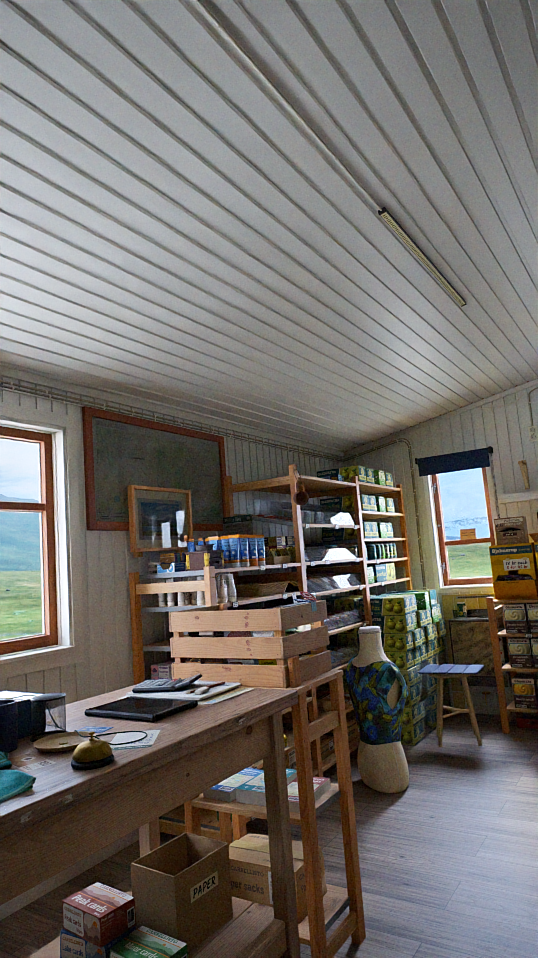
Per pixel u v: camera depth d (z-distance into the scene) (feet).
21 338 8.120
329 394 12.919
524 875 7.698
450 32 5.161
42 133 5.162
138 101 5.078
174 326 8.788
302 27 4.780
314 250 7.761
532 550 13.794
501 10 5.040
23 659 8.291
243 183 6.285
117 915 5.285
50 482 9.425
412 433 16.863
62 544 9.270
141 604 10.360
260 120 5.558
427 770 11.662
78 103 4.980
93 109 5.084
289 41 4.870
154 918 5.438
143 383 10.311
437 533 16.477
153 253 7.042
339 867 8.254
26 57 4.534
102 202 6.086
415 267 8.698
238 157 5.927
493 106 6.053
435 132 6.214
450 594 16.025
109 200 6.082
